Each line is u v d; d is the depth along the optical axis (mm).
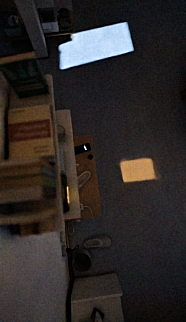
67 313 1355
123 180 1908
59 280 1215
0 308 510
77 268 1601
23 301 640
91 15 2403
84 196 1480
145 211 1840
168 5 2444
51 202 648
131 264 1727
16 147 647
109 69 2206
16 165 476
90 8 2431
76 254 1583
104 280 1565
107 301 1314
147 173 1927
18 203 646
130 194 1877
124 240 1777
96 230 1797
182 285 1687
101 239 1719
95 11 2419
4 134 662
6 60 552
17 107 700
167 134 2026
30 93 724
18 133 659
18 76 614
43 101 736
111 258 1739
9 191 471
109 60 2235
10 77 610
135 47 2285
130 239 1780
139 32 2343
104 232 1793
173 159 1963
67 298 1403
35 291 755
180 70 2216
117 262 1731
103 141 2003
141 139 2011
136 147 1990
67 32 2162
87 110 2084
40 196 469
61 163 937
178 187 1896
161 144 1999
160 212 1839
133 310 1639
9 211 626
